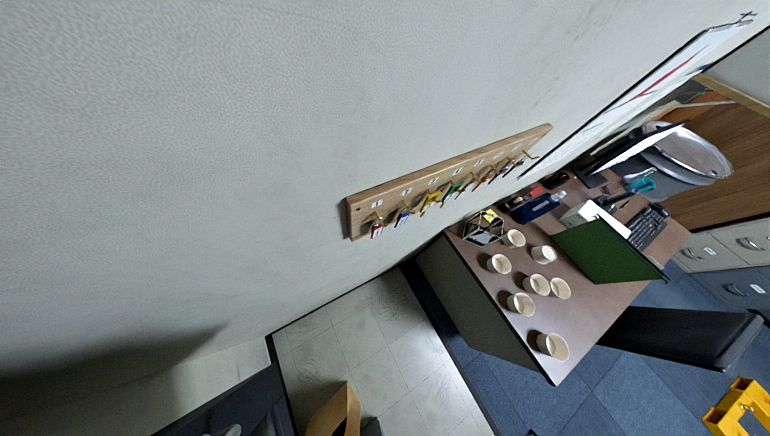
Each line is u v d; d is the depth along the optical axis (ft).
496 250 3.120
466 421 3.910
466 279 3.224
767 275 5.089
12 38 0.183
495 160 1.125
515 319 2.651
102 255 0.435
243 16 0.240
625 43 0.787
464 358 4.419
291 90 0.337
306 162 0.495
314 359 4.089
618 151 3.405
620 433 4.113
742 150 4.830
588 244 2.909
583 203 3.481
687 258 6.132
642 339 2.874
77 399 1.274
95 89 0.233
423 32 0.362
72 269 0.428
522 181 2.939
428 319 4.714
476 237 2.929
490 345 3.363
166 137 0.307
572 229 3.020
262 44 0.270
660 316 3.165
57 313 0.521
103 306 0.591
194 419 0.579
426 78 0.455
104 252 0.431
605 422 4.171
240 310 1.385
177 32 0.226
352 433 2.816
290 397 3.768
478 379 4.264
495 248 3.135
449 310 4.292
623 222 3.737
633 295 3.032
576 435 4.011
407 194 0.899
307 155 0.477
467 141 0.846
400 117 0.522
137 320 0.770
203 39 0.240
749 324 2.495
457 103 0.590
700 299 5.869
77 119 0.246
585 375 4.547
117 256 0.457
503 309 2.695
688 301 5.789
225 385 2.469
